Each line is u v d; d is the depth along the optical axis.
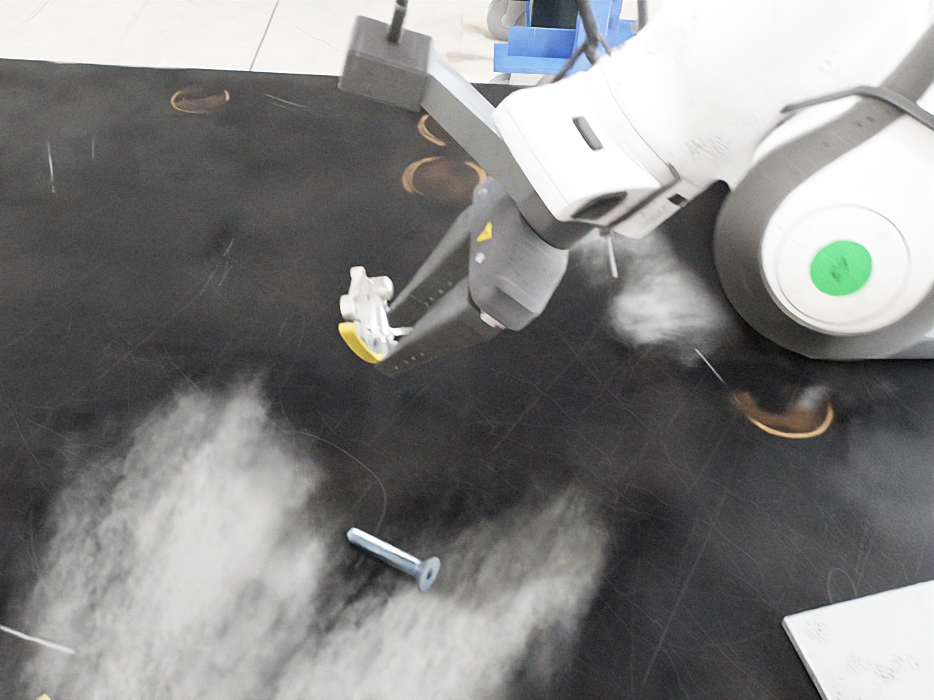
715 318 0.798
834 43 0.399
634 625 0.585
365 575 0.603
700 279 0.835
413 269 0.828
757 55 0.405
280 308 0.783
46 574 0.593
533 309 0.497
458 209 0.896
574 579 0.607
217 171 0.924
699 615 0.592
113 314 0.769
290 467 0.663
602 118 0.444
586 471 0.672
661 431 0.703
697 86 0.421
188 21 3.077
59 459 0.659
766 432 0.707
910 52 0.331
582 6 0.450
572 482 0.664
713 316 0.800
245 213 0.876
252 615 0.579
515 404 0.716
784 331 0.374
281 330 0.764
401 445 0.682
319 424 0.693
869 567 0.624
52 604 0.578
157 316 0.769
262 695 0.542
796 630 0.576
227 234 0.852
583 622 0.585
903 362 0.769
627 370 0.748
